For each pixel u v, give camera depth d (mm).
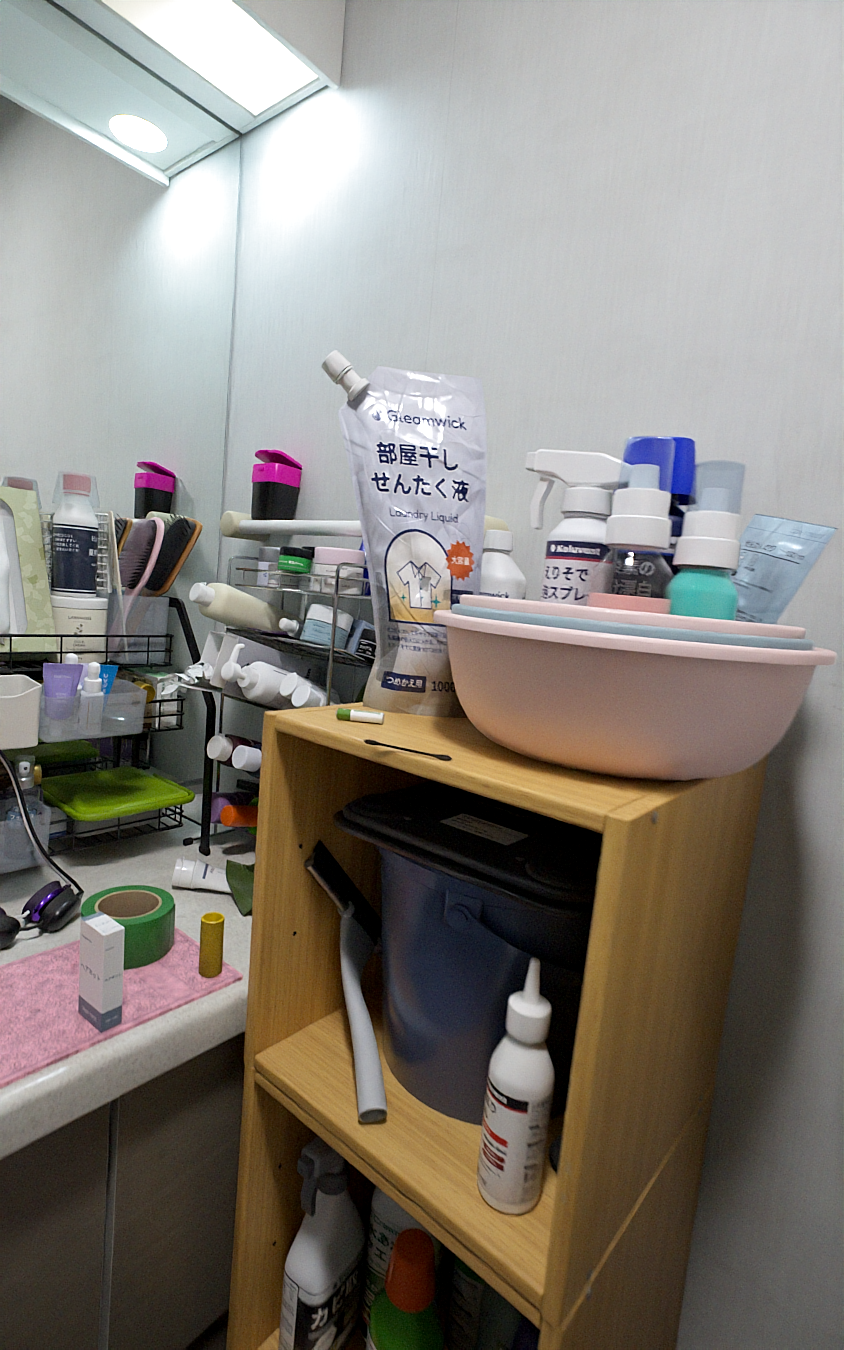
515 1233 515
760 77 663
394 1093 645
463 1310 742
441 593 680
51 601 952
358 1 988
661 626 454
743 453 686
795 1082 682
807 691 659
